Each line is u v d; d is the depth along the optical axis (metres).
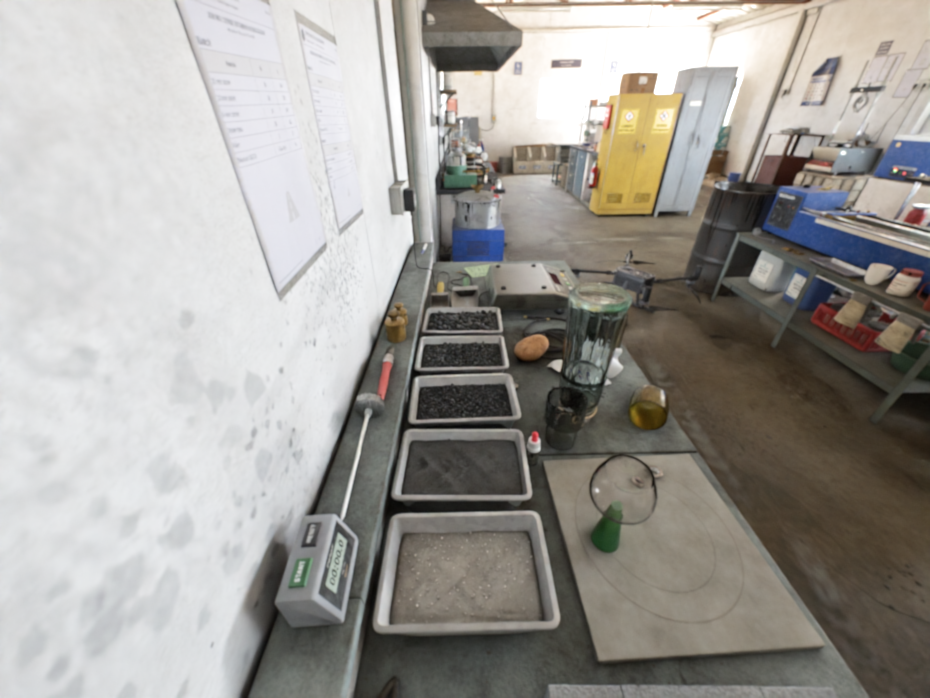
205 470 0.331
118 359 0.250
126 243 0.257
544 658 0.470
